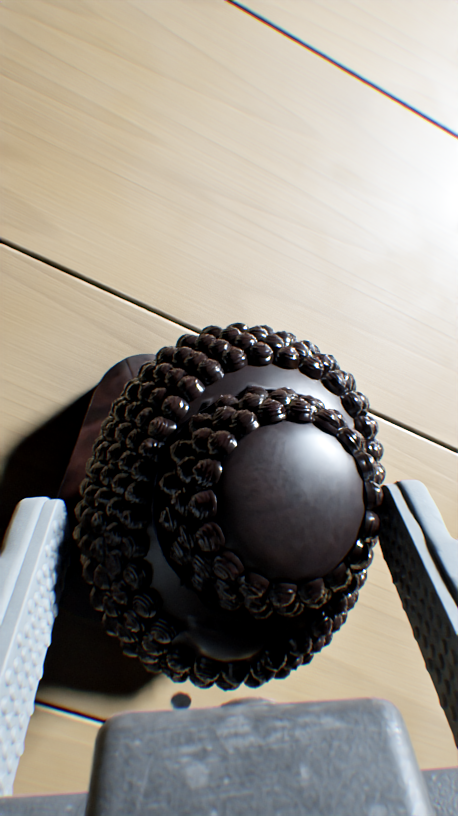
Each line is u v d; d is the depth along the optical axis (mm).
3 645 112
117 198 298
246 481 137
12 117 288
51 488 272
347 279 330
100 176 297
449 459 333
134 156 303
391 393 328
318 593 140
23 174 286
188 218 307
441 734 311
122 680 270
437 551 132
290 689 291
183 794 55
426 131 358
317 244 327
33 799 76
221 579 140
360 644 304
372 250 337
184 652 153
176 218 306
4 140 286
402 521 143
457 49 374
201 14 325
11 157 285
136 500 151
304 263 323
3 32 292
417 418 331
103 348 286
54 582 142
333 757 57
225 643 150
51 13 301
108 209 296
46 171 289
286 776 56
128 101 306
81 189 293
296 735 59
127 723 61
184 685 277
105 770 57
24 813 74
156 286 298
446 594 122
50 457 273
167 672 158
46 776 256
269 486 137
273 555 136
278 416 142
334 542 141
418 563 131
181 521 143
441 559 129
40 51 296
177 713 62
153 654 153
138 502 151
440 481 330
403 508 146
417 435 330
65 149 294
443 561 129
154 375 168
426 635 129
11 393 272
